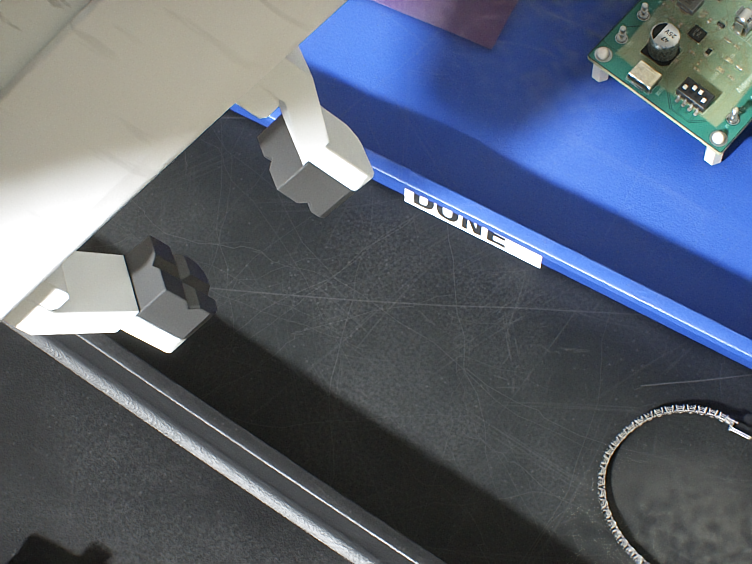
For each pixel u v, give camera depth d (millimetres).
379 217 552
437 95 565
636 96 561
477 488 515
